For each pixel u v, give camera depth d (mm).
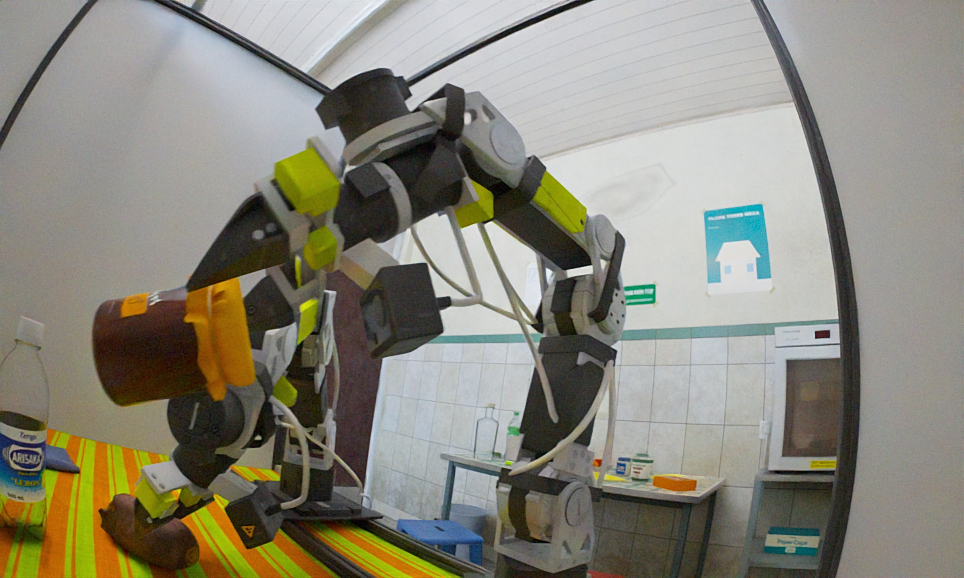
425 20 1887
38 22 296
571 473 352
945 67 61
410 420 3188
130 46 602
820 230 1660
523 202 358
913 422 141
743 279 1904
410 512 2926
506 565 343
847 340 305
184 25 707
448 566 512
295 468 623
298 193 183
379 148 268
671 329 2098
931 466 106
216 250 186
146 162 692
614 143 2662
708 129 2215
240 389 314
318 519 566
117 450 591
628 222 2448
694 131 2278
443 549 1730
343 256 261
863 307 277
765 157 1936
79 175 560
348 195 256
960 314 90
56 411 512
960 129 66
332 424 669
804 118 373
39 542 184
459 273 3291
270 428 338
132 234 678
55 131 491
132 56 614
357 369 3265
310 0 1718
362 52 2143
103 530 288
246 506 310
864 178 221
